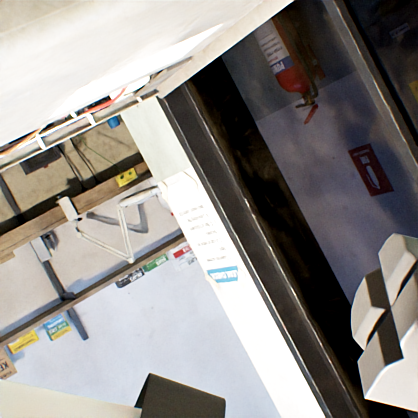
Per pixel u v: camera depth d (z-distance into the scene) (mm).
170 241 3804
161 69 724
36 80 457
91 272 3771
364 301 120
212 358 3935
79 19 395
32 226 3417
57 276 3711
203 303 3954
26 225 3409
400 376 110
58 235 3736
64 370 3668
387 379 110
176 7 460
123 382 3760
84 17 396
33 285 3666
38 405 63
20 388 65
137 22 444
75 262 3749
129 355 3786
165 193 1621
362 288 122
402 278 112
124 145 3897
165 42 573
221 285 1613
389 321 113
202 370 3908
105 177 3842
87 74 532
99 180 3829
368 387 112
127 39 480
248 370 3995
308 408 1543
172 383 69
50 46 394
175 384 69
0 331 3587
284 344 1497
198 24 570
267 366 1612
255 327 1571
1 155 787
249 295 1524
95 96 664
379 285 119
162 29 511
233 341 3986
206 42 700
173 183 1573
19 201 3679
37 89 489
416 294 105
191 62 778
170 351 3862
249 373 3995
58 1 390
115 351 3765
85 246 3776
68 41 401
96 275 3778
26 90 472
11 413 62
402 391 111
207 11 534
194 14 518
